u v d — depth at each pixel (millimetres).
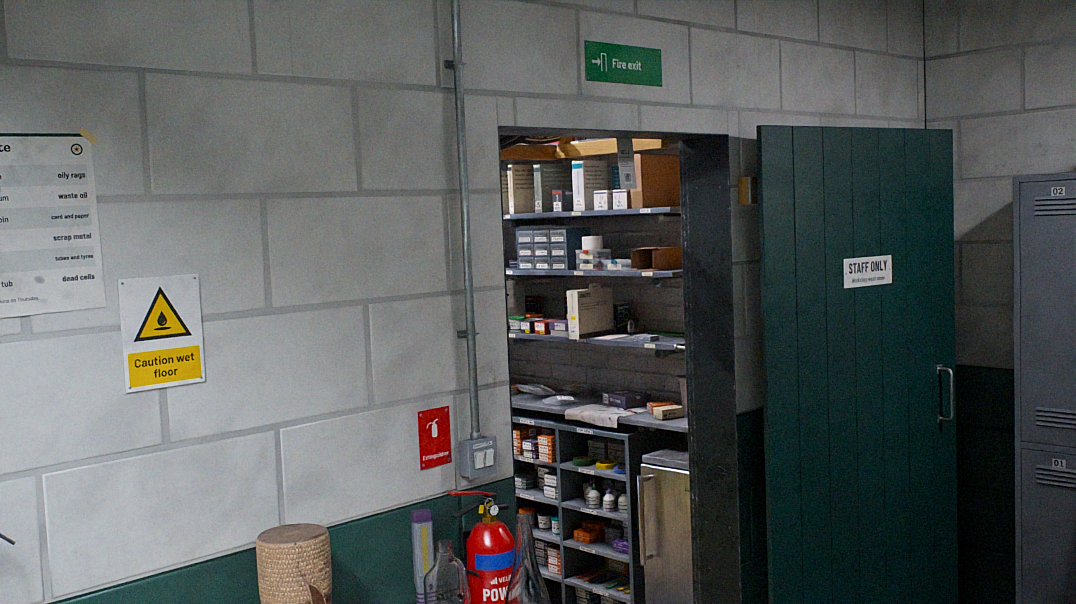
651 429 4178
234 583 2023
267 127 2045
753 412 3208
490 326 2459
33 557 1767
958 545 3972
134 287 1869
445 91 2349
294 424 2107
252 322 2036
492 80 2443
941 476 3623
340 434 2181
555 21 2579
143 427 1892
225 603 2011
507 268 4731
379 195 2234
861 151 3301
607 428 4291
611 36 2719
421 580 2228
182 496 1945
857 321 3322
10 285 1728
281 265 2076
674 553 3926
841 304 3273
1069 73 3551
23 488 1753
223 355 1995
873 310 3367
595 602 4467
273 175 2057
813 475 3226
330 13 2138
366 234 2213
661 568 3978
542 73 2554
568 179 4523
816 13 3390
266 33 2039
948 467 3645
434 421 2347
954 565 3690
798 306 3156
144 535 1897
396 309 2270
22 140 1735
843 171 3254
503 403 2495
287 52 2072
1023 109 3670
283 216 2076
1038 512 3450
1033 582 3481
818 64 3406
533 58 2531
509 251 5087
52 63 1768
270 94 2048
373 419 2237
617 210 4115
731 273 3111
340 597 2192
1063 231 3321
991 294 3802
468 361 2392
